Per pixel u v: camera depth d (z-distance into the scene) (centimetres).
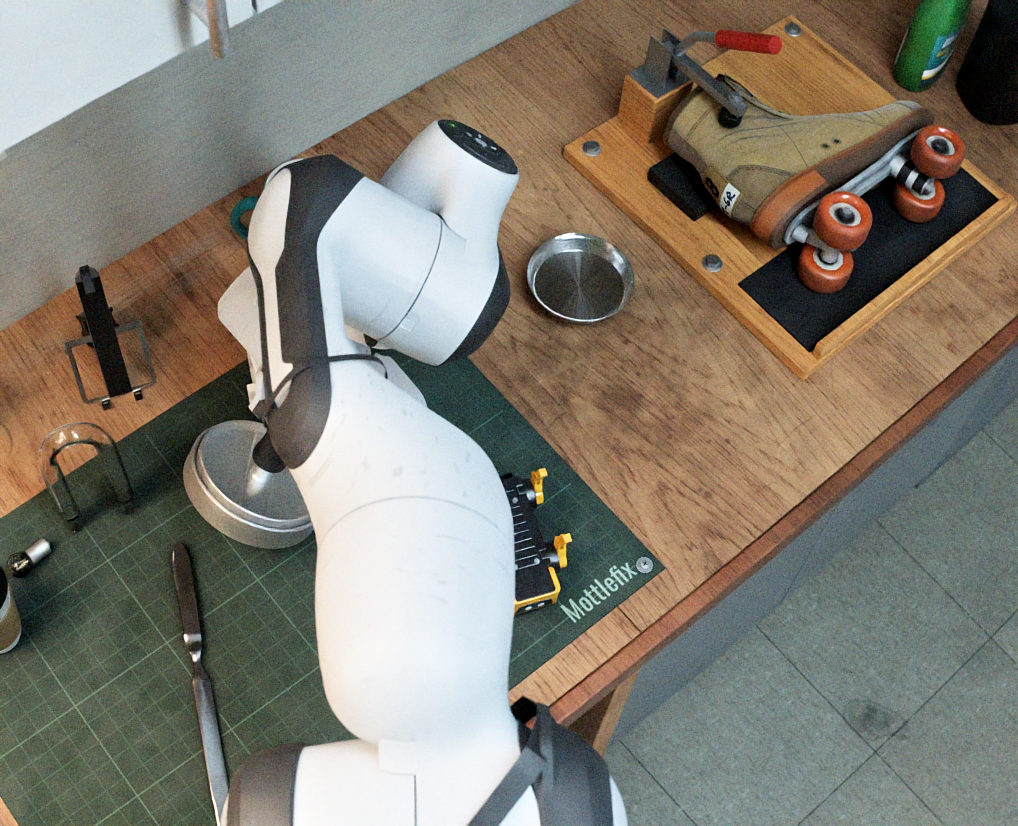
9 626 112.3
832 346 135.2
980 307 142.7
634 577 123.8
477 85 154.9
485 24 154.4
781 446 132.2
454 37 152.3
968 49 155.8
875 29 164.6
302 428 76.4
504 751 68.8
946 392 136.7
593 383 134.7
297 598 120.9
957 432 215.6
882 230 144.6
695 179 144.3
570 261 140.9
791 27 159.9
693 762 208.1
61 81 74.4
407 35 146.3
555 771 68.4
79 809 109.5
